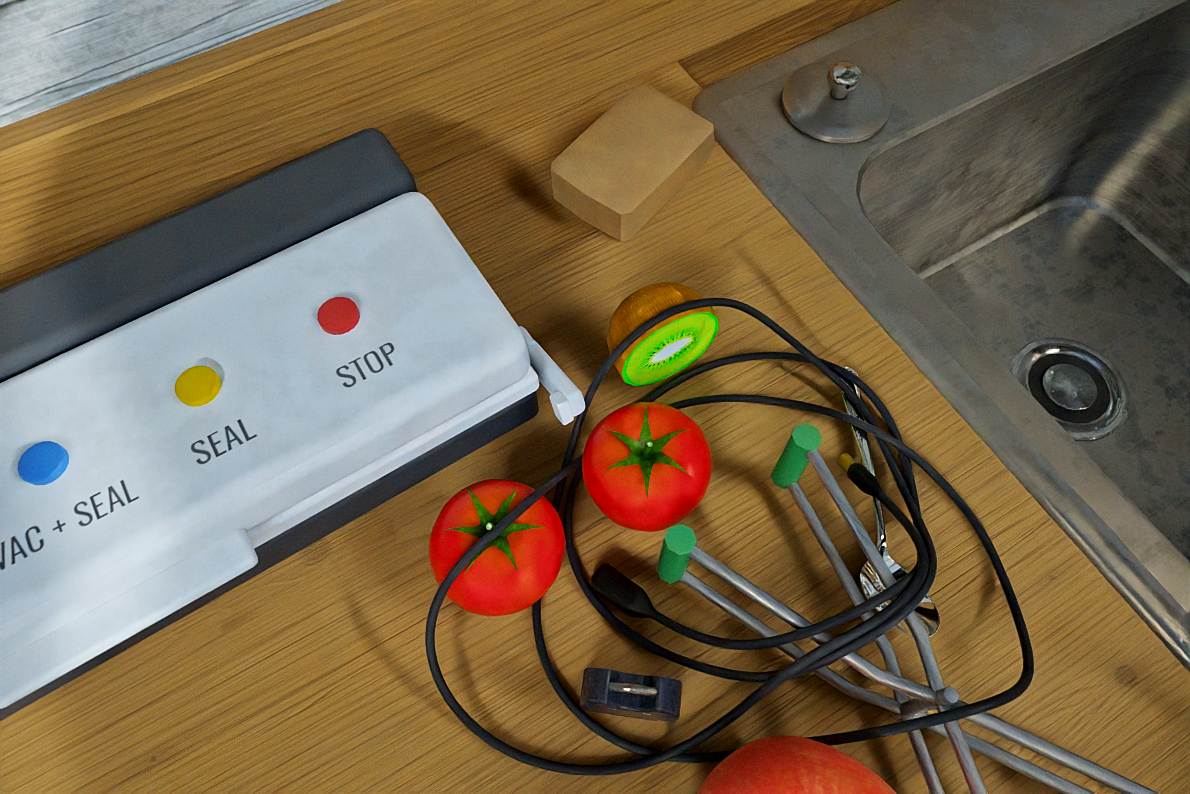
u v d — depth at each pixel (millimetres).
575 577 364
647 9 467
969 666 345
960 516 376
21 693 283
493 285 439
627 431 349
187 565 302
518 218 460
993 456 389
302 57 376
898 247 605
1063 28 526
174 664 348
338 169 370
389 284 339
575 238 453
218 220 357
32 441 307
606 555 369
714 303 367
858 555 367
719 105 496
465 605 328
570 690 342
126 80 370
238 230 355
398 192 371
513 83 458
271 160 413
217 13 369
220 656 350
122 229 399
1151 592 355
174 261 347
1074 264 672
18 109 355
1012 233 688
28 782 327
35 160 349
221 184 408
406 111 433
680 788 324
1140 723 334
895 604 299
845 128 477
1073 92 559
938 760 328
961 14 533
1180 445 596
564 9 435
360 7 380
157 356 324
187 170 392
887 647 335
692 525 375
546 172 476
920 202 565
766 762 273
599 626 354
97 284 342
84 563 284
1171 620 349
